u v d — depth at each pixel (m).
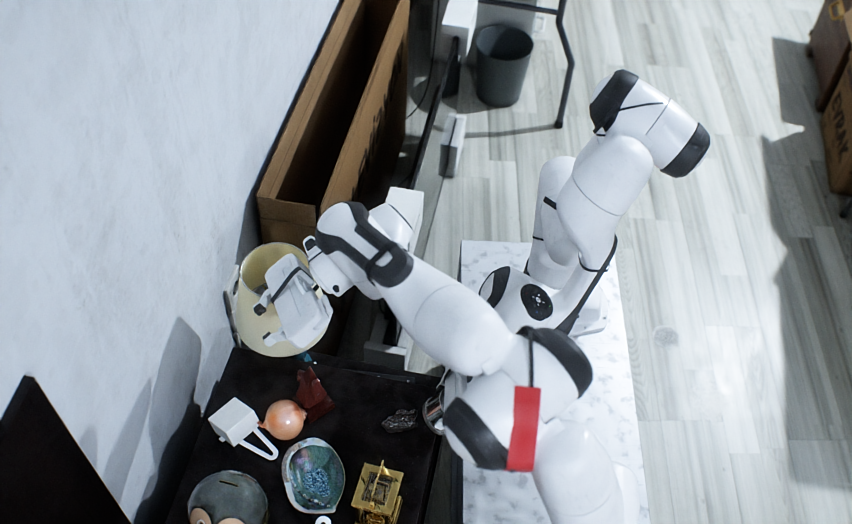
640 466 1.739
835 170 3.030
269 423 1.629
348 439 1.681
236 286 2.002
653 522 2.252
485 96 3.238
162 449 1.708
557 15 2.827
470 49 3.342
